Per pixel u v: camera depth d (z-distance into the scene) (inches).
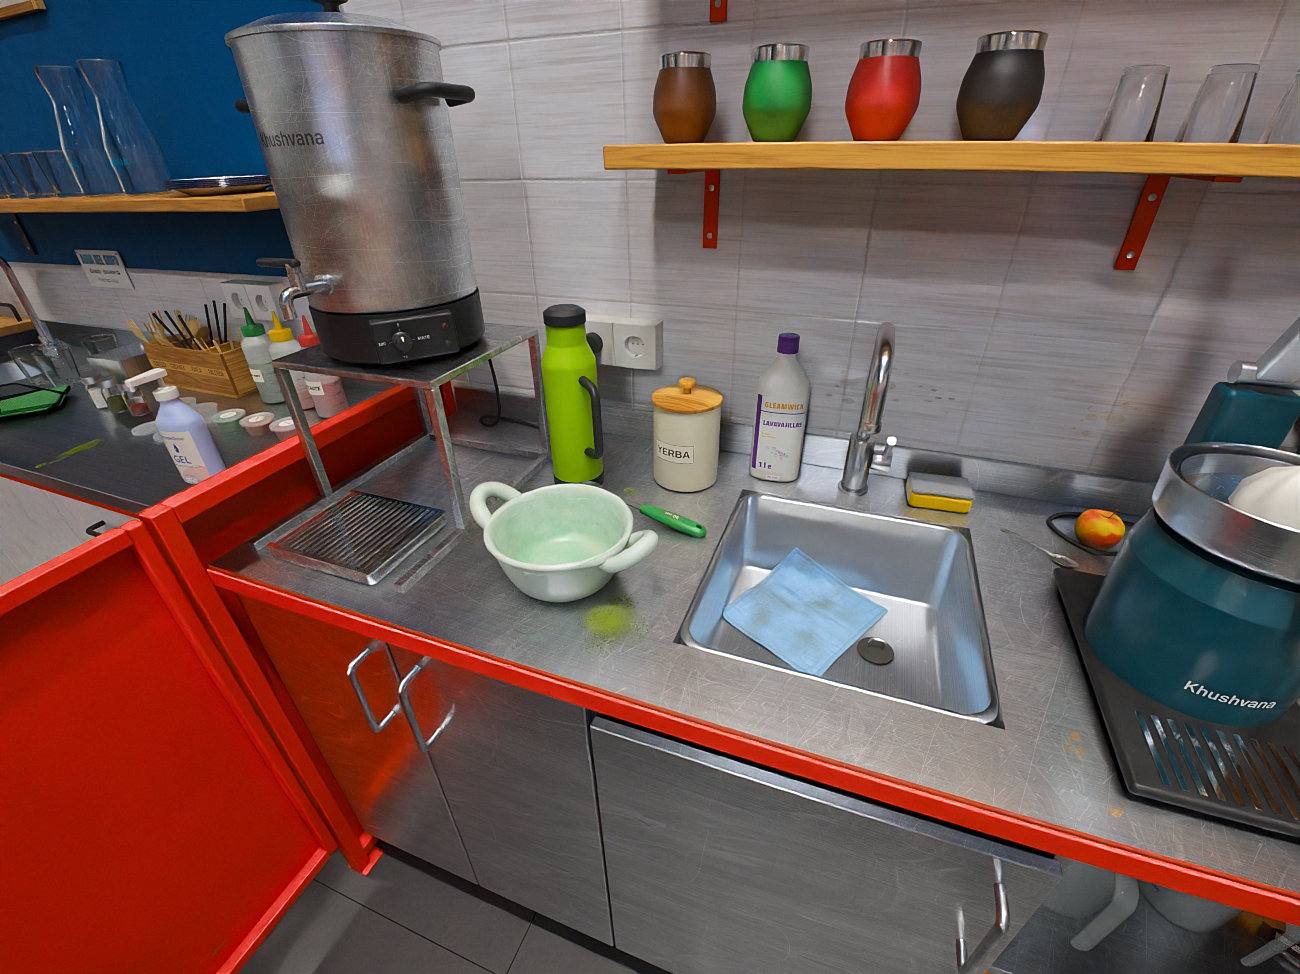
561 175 38.12
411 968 44.49
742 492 39.12
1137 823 19.28
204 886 37.21
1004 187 30.05
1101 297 30.92
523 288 43.46
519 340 36.18
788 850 26.78
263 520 37.16
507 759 32.23
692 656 26.25
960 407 36.53
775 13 29.77
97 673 29.40
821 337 37.45
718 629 36.18
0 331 66.61
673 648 26.69
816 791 24.39
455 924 47.14
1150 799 19.99
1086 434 34.64
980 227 31.34
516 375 47.84
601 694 24.78
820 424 40.51
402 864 51.26
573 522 33.57
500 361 47.69
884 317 35.47
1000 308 32.95
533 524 32.90
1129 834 18.97
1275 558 18.30
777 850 27.11
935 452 38.12
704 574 31.50
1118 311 30.95
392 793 41.65
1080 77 26.81
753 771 25.24
